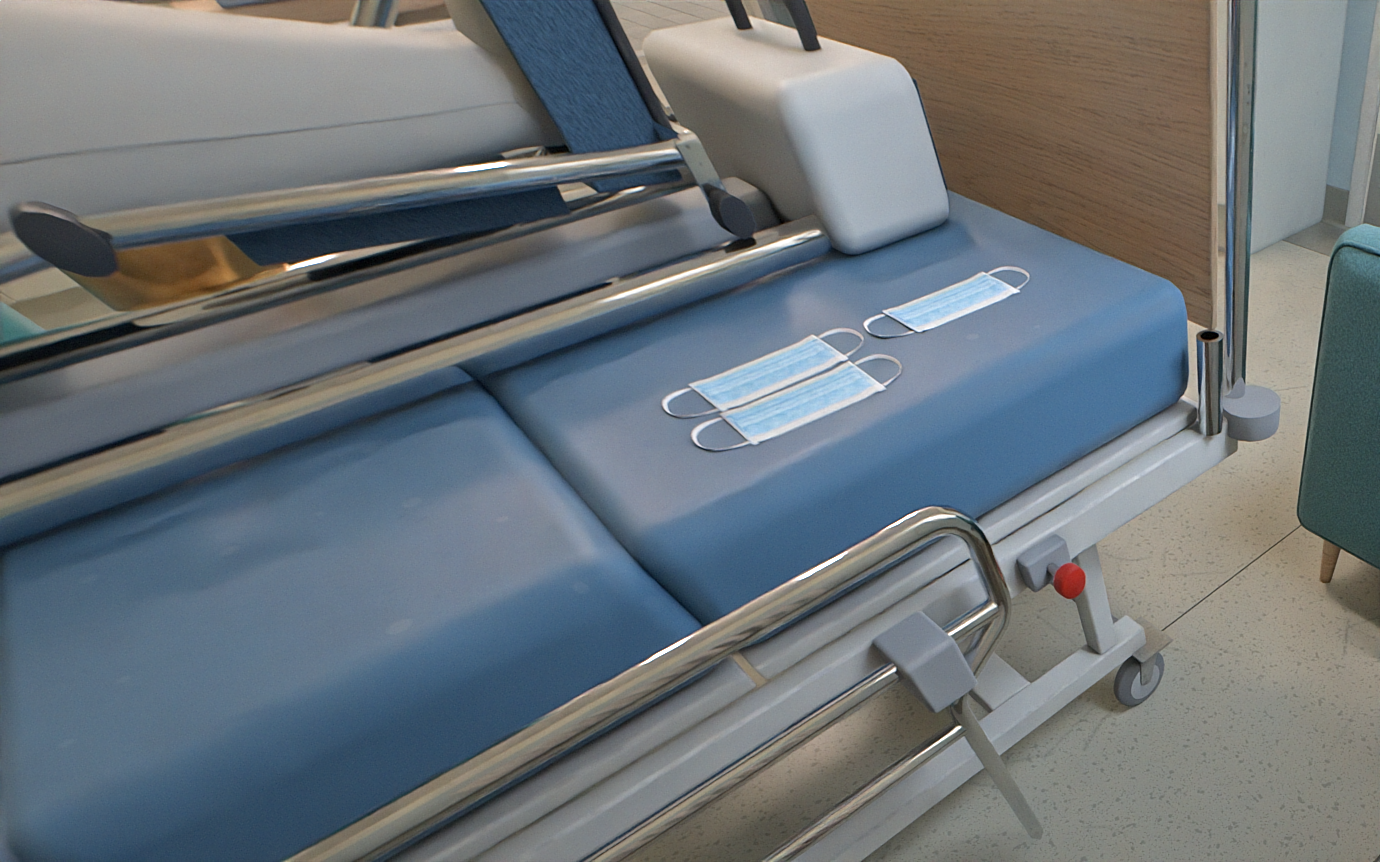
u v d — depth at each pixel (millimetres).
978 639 613
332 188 450
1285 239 2259
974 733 681
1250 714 1157
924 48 736
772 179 648
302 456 488
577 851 490
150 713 357
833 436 492
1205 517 1454
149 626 393
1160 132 603
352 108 478
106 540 439
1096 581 867
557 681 436
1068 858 1013
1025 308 597
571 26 515
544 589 411
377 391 498
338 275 604
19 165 405
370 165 499
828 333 576
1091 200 712
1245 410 740
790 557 500
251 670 373
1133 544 1409
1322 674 1204
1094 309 594
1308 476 1109
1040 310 595
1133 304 607
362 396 494
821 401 515
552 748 392
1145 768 1100
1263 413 736
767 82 563
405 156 509
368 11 663
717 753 526
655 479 465
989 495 601
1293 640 1250
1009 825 1046
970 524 519
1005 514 631
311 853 343
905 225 672
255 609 400
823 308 605
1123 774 1094
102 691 366
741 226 593
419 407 523
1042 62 642
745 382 533
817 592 457
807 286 630
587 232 614
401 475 473
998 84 697
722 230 664
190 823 350
